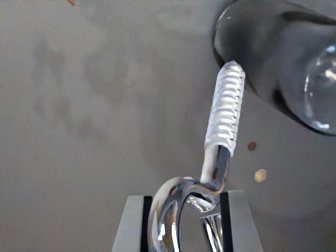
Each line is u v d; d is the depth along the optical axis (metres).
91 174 0.341
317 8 0.359
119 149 0.342
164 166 0.354
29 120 0.321
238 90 0.237
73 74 0.322
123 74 0.331
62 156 0.333
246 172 0.373
